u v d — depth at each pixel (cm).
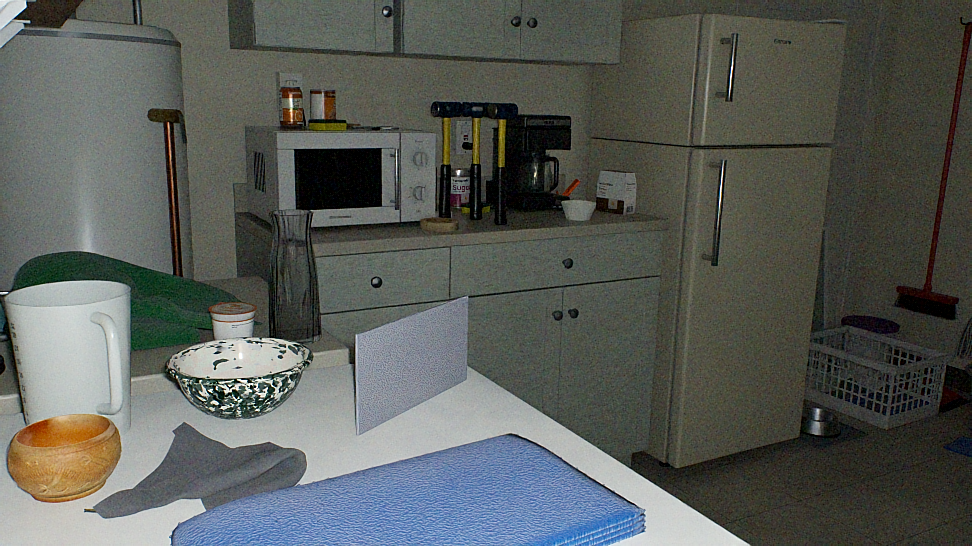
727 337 278.9
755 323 284.4
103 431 76.5
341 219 223.4
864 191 399.2
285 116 229.0
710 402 281.2
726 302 275.2
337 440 84.6
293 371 87.6
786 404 301.5
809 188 284.0
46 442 75.5
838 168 390.5
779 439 303.5
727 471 288.5
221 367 96.7
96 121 179.1
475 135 244.4
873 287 411.6
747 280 278.1
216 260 254.0
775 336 290.9
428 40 241.0
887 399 346.9
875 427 331.7
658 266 266.0
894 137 395.1
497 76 289.4
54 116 175.5
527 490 70.5
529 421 90.7
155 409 91.7
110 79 179.4
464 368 102.4
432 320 94.7
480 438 85.9
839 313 411.1
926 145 381.7
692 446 281.2
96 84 177.7
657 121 272.9
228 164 250.0
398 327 89.1
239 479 72.9
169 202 190.3
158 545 64.7
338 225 223.4
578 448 84.1
